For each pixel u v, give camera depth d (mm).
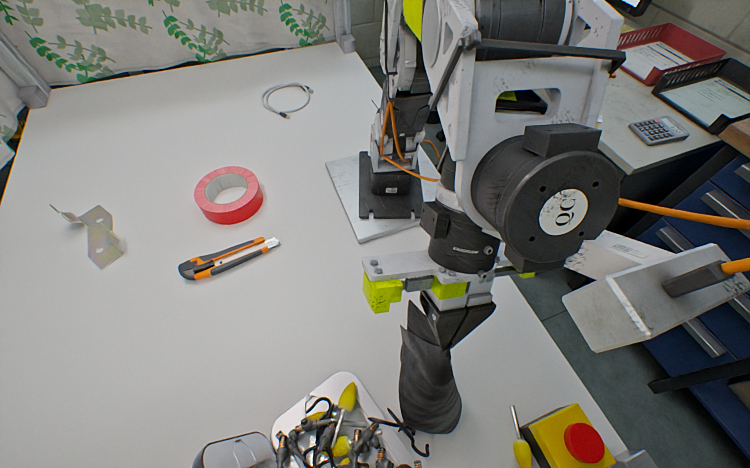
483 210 180
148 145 748
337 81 907
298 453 397
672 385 1216
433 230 237
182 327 517
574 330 1438
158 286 555
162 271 571
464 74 158
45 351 492
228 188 680
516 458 421
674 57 1301
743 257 893
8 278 557
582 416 411
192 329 515
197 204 607
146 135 766
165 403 457
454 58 157
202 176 698
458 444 437
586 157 142
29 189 668
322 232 624
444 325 270
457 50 152
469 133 176
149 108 823
